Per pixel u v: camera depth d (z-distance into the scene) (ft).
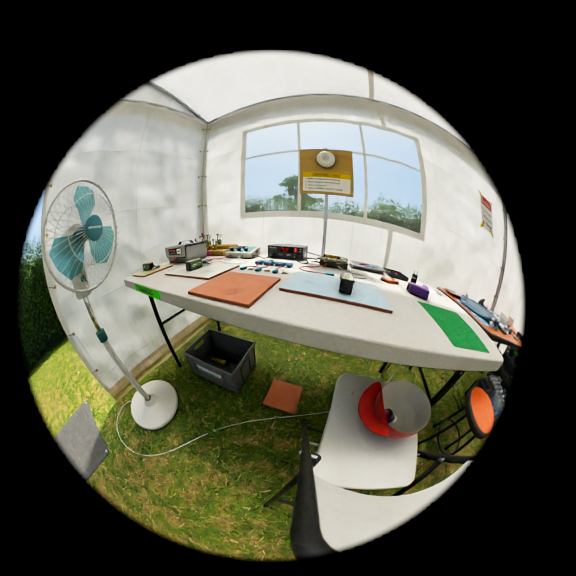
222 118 1.872
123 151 0.800
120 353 2.129
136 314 2.524
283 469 1.406
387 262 2.487
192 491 0.826
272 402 2.543
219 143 2.402
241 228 3.467
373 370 3.088
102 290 1.659
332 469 0.638
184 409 2.236
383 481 0.369
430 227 1.653
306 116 1.464
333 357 3.643
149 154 1.397
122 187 1.326
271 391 2.772
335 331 0.780
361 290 1.271
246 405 2.516
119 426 1.319
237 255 2.681
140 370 2.632
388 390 1.045
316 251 3.052
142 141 1.006
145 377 2.680
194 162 2.592
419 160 0.979
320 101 1.037
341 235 2.687
